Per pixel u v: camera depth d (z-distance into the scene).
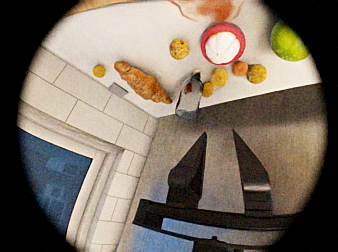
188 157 0.145
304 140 0.246
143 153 0.648
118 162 0.576
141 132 0.651
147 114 0.682
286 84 0.227
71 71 0.466
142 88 0.302
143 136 0.656
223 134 0.395
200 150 0.152
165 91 0.354
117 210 0.537
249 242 0.232
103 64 0.325
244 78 0.249
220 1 0.147
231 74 0.250
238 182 0.307
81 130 0.483
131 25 0.211
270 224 0.079
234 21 0.165
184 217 0.107
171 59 0.259
